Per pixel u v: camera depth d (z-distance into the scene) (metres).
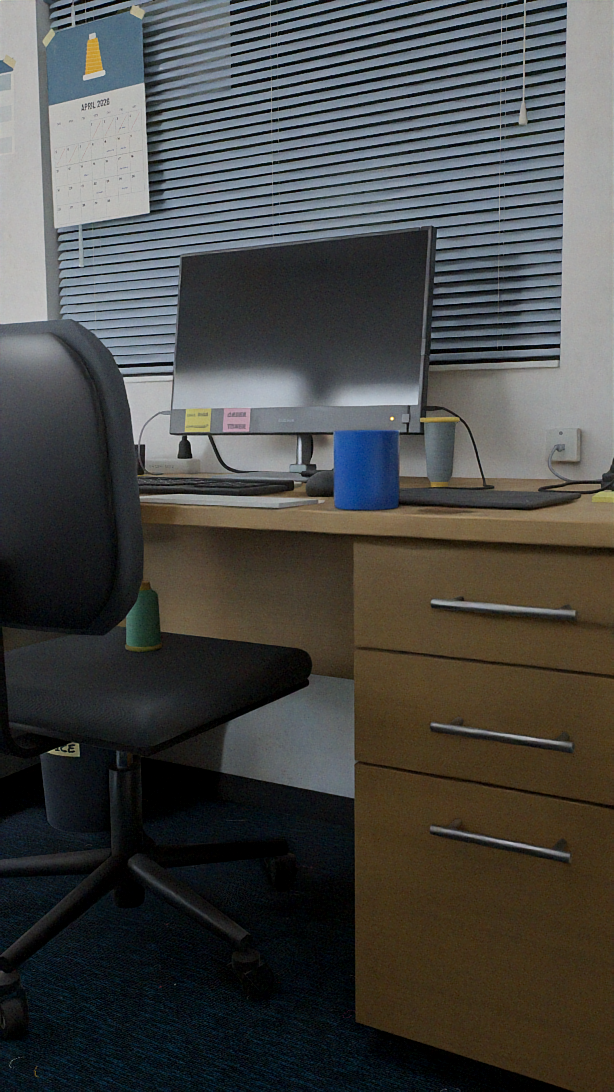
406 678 1.262
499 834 1.221
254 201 2.151
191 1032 1.428
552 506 1.264
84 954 1.641
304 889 1.862
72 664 1.613
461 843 1.248
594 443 1.811
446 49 1.907
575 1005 1.196
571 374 1.819
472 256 1.921
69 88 2.318
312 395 1.859
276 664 1.630
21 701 1.468
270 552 2.082
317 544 2.025
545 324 1.876
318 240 1.865
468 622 1.213
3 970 1.441
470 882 1.247
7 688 1.492
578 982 1.191
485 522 1.136
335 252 1.846
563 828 1.180
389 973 1.318
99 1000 1.509
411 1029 1.311
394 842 1.294
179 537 2.194
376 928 1.321
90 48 2.276
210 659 1.638
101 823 2.129
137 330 2.341
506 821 1.215
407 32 1.943
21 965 1.609
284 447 2.132
